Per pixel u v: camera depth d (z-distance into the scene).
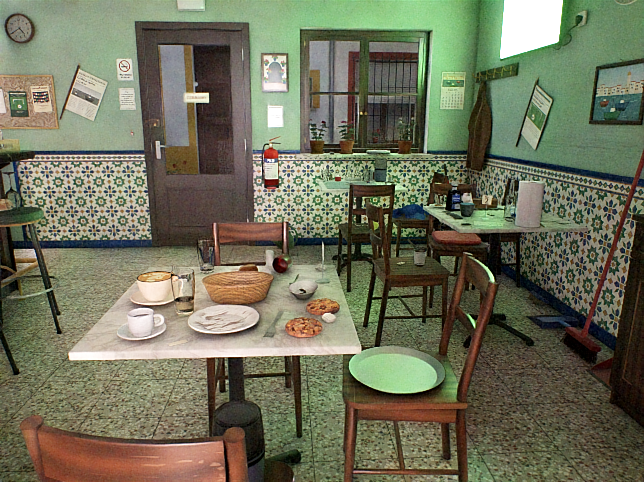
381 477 1.778
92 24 4.471
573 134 3.159
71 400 2.254
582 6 3.031
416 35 4.798
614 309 2.776
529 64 3.722
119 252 4.814
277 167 4.777
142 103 4.660
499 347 2.817
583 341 2.656
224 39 4.579
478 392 2.345
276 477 1.145
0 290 3.023
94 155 4.765
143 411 2.175
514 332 2.886
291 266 1.825
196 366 2.582
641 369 2.018
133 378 2.455
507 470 1.813
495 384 2.416
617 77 2.712
